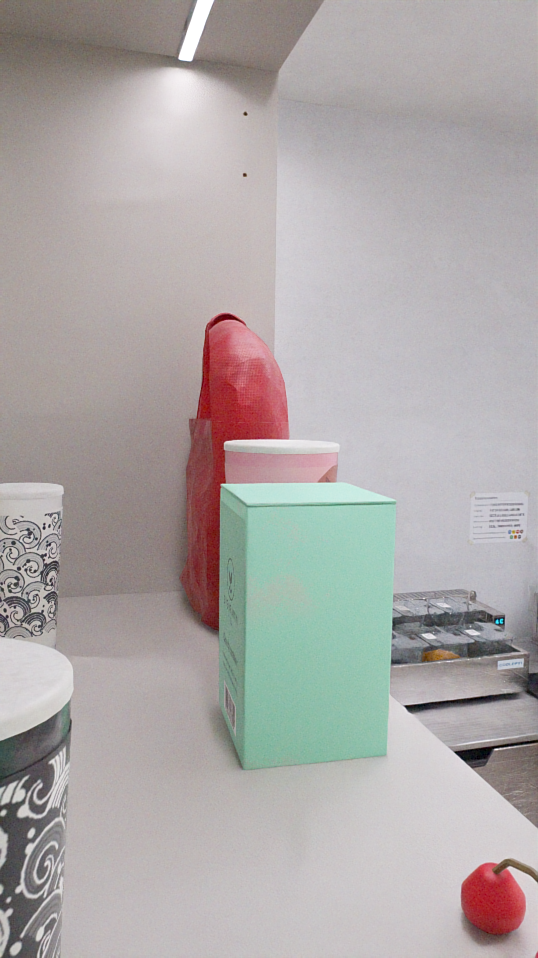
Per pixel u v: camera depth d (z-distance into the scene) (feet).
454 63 7.417
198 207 2.501
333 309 8.843
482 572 9.867
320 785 1.298
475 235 9.272
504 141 9.240
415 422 9.327
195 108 2.461
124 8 2.120
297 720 1.360
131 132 2.411
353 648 1.370
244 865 1.067
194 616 2.321
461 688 7.585
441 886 1.024
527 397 9.759
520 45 7.006
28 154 2.329
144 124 2.420
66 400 2.450
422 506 9.492
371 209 8.837
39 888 0.605
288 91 8.173
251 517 1.295
